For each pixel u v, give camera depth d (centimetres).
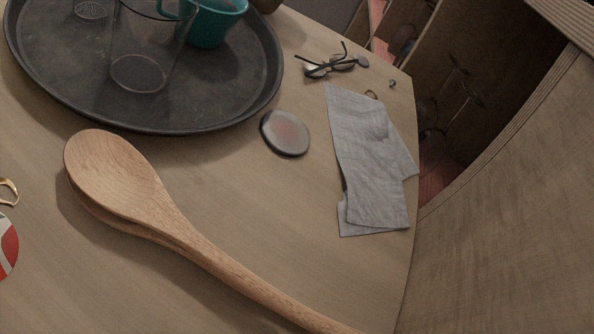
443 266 6.6
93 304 13.0
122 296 13.5
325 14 117.4
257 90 29.2
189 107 26.9
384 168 19.6
